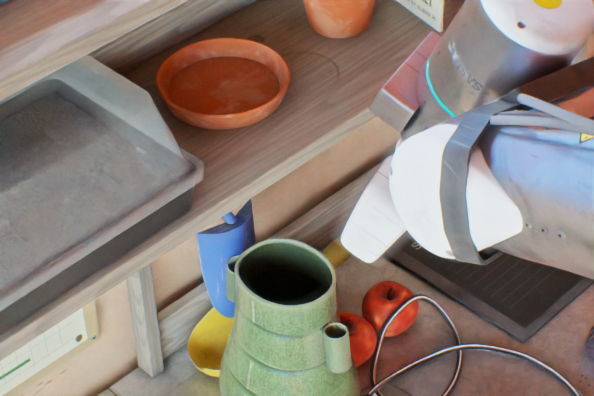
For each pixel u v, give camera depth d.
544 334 1.822
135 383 1.778
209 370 1.744
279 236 1.875
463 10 1.118
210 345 1.809
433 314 1.855
